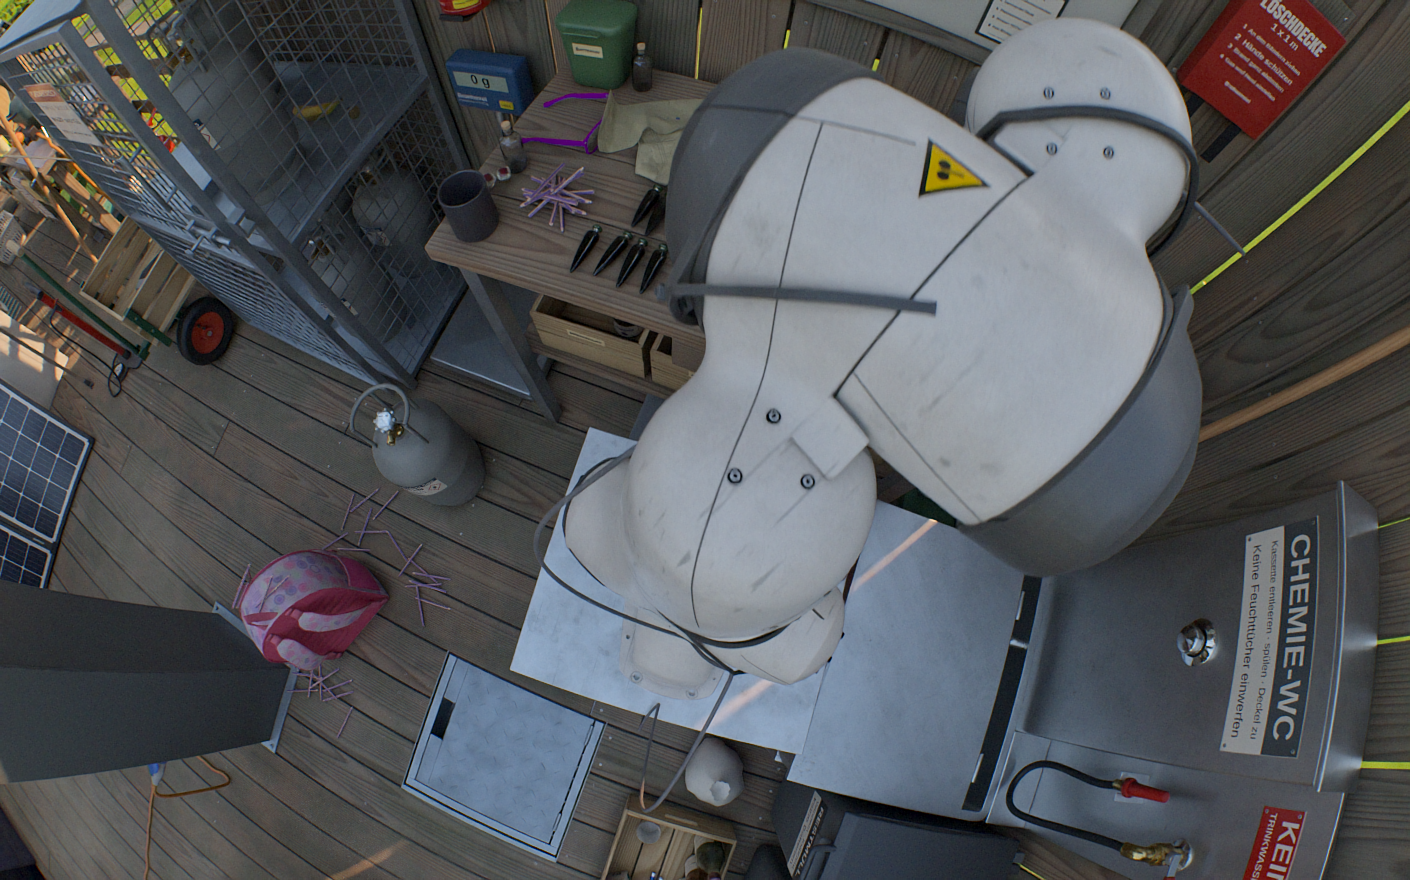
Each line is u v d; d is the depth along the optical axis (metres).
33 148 0.989
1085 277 0.131
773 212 0.157
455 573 1.495
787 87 0.151
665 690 0.722
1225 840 0.439
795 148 0.150
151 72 0.451
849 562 0.188
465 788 1.312
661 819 1.221
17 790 0.876
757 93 0.154
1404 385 0.381
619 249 0.811
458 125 1.336
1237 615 0.531
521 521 1.559
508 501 1.573
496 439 1.626
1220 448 0.781
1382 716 0.298
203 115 0.683
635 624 0.747
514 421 1.647
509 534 1.544
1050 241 0.133
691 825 1.239
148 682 0.768
